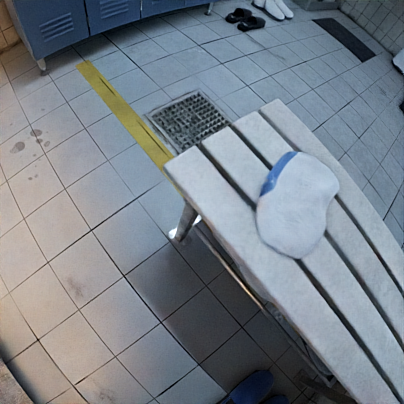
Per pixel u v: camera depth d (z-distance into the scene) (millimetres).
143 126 976
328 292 415
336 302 411
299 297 403
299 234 415
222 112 1070
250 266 407
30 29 710
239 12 1407
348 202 488
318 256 434
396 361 387
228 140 480
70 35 879
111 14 920
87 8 810
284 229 428
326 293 417
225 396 690
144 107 1010
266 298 640
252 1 1509
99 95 995
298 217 427
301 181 474
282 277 410
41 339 659
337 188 462
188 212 537
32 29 717
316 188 453
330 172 479
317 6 1722
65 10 748
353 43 1655
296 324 388
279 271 412
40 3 641
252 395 651
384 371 378
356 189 505
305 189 460
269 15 1484
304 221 421
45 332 670
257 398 651
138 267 802
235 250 412
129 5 935
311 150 513
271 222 431
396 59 1679
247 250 415
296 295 403
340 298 415
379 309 431
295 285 409
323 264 431
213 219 422
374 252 478
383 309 423
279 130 520
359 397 352
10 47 1020
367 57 1619
